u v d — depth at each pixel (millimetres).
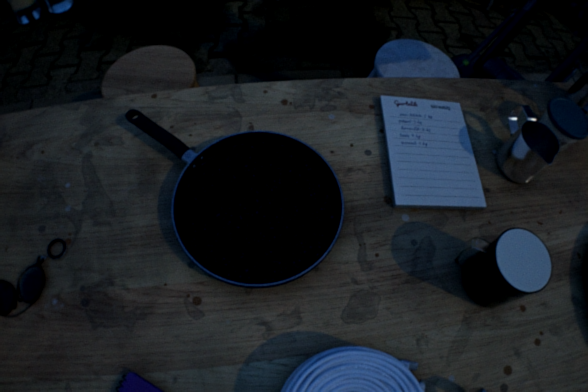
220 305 450
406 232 525
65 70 1554
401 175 552
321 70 1705
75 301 425
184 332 429
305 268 465
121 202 493
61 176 498
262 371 421
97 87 1528
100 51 1627
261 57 1701
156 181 514
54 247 451
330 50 1775
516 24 1250
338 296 473
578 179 614
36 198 478
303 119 593
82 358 395
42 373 378
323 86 630
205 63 1648
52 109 550
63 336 403
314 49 1765
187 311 441
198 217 488
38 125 533
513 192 580
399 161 563
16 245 443
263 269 468
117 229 475
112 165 517
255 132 536
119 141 536
